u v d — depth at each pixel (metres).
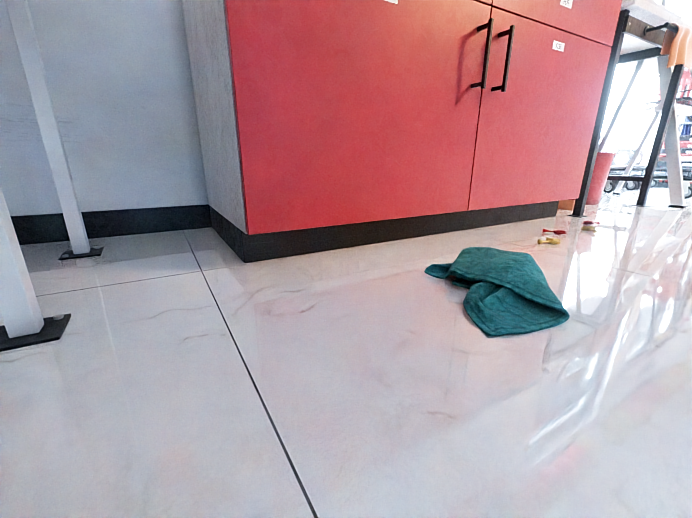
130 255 0.810
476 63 0.850
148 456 0.267
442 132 0.854
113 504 0.230
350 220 0.783
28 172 0.872
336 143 0.712
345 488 0.241
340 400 0.328
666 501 0.234
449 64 0.808
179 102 0.998
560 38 0.989
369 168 0.771
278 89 0.623
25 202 0.884
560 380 0.359
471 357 0.400
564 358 0.399
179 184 1.056
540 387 0.348
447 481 0.247
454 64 0.816
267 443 0.279
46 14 0.814
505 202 1.066
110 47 0.888
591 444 0.279
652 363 0.390
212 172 0.930
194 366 0.381
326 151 0.705
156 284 0.626
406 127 0.793
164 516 0.223
